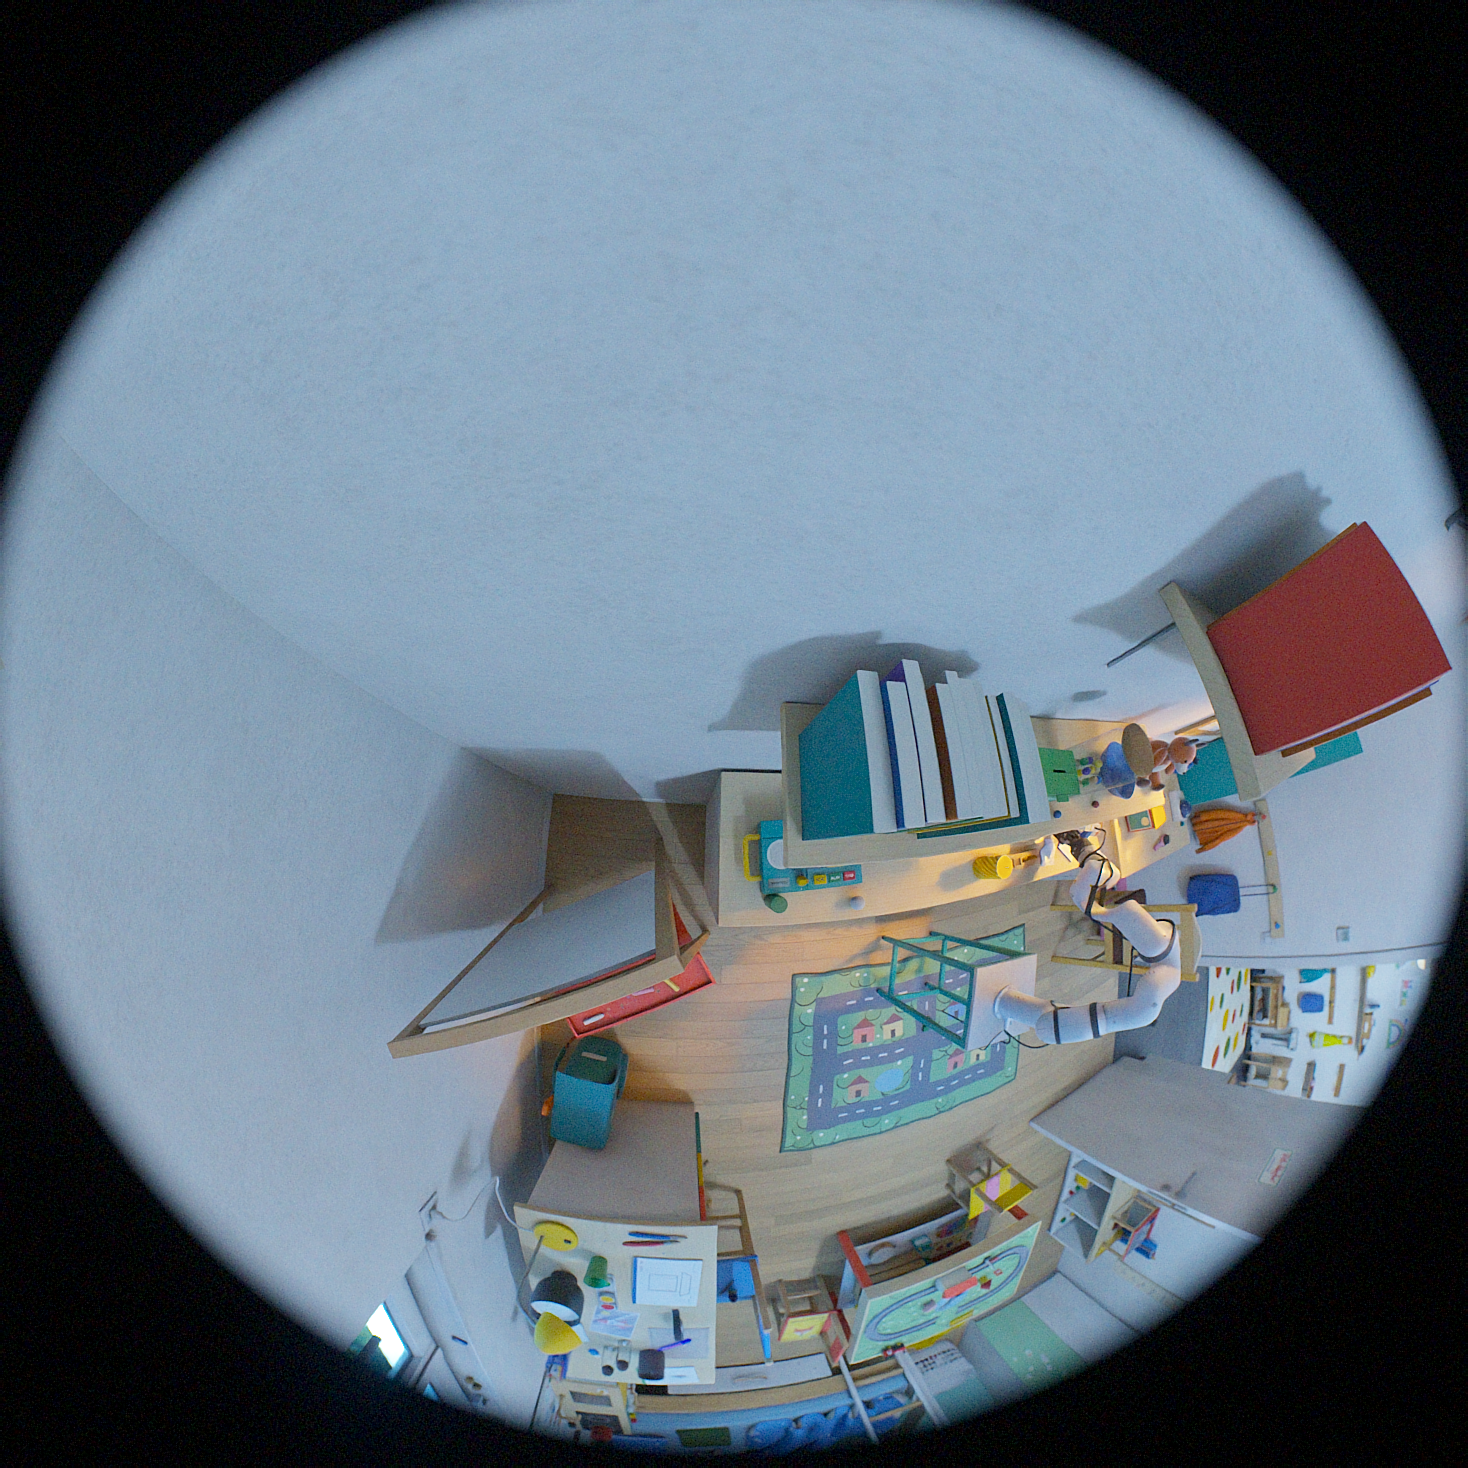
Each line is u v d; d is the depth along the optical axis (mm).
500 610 314
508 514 210
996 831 463
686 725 621
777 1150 943
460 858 815
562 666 425
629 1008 897
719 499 212
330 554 205
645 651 393
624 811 1583
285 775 315
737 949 1385
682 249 80
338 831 415
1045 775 414
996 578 255
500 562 254
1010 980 806
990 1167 737
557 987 456
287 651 318
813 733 429
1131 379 82
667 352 124
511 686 482
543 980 486
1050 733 551
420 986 538
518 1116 734
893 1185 814
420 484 171
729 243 78
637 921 653
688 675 446
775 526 232
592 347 118
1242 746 130
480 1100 585
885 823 262
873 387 135
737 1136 974
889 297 92
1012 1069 1102
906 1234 566
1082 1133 634
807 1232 676
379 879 500
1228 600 190
